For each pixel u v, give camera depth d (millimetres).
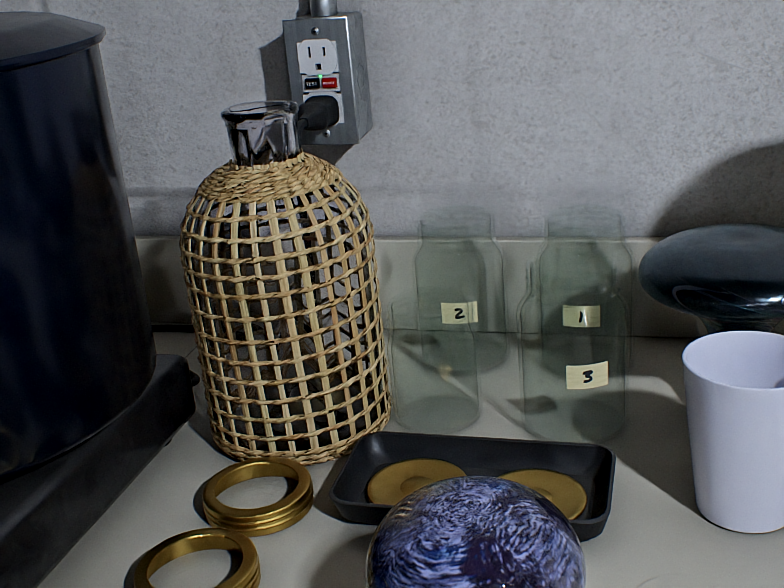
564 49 799
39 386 576
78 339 593
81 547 642
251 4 853
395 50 835
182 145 923
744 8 753
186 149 923
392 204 890
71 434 599
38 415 579
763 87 771
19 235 548
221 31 869
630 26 779
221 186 668
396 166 875
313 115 783
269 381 680
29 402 573
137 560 624
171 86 902
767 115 778
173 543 610
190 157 925
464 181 864
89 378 605
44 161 555
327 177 678
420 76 838
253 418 695
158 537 645
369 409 719
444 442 692
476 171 858
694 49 773
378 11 826
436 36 822
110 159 622
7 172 535
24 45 539
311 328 670
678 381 782
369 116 853
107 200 614
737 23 758
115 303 624
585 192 840
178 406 742
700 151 802
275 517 634
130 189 956
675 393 765
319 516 651
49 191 560
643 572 571
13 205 542
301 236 650
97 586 603
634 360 823
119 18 890
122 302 633
